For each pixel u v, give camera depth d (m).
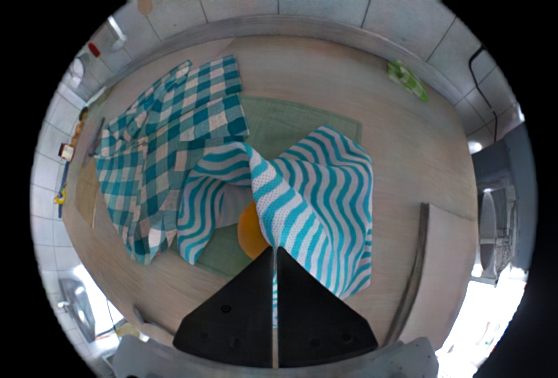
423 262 0.154
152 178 0.186
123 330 0.617
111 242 0.175
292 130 0.193
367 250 0.162
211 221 0.167
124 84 0.249
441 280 0.150
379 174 0.185
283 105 0.199
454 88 0.166
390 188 0.182
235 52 0.227
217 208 0.172
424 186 0.182
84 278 0.405
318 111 0.197
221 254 0.172
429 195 0.180
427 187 0.182
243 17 0.184
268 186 0.106
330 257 0.130
